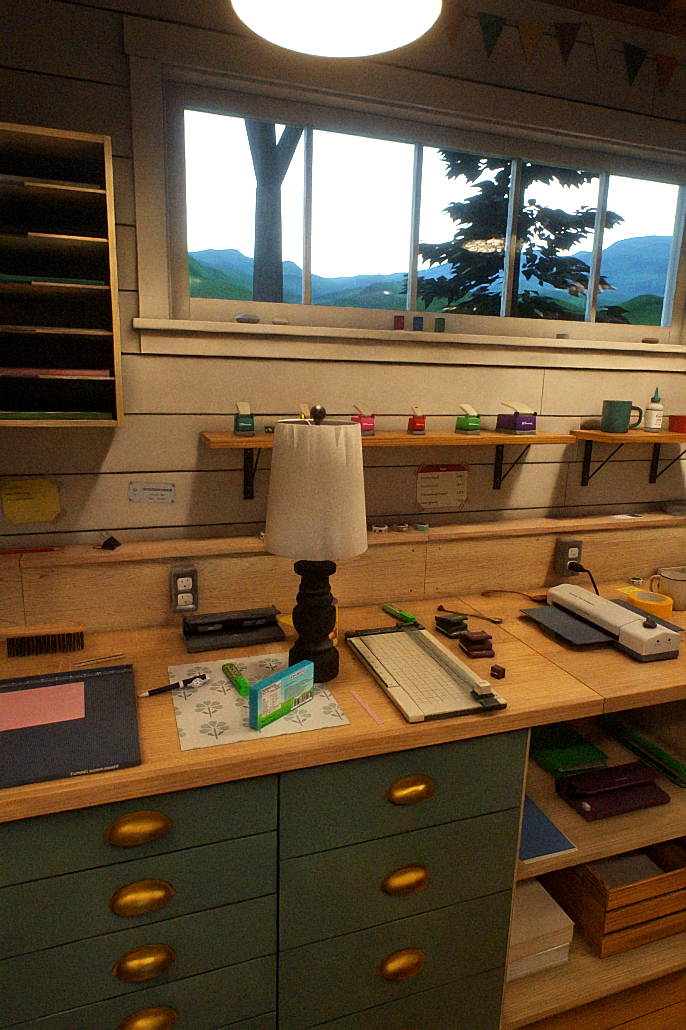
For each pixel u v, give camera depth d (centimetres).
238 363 158.0
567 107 170.2
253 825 109.0
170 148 148.1
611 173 188.2
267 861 111.4
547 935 154.7
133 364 150.2
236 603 160.4
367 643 144.4
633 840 146.8
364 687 127.5
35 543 151.5
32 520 150.1
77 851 99.7
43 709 114.0
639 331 201.3
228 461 162.3
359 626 158.1
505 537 182.6
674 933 167.0
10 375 116.4
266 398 162.0
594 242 191.9
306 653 128.8
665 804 159.6
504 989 140.5
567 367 189.3
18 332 116.6
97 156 117.8
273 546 120.5
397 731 112.1
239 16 94.6
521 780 126.8
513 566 185.6
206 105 148.7
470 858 126.7
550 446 193.0
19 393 143.2
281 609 164.7
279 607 164.4
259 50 143.5
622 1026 153.3
